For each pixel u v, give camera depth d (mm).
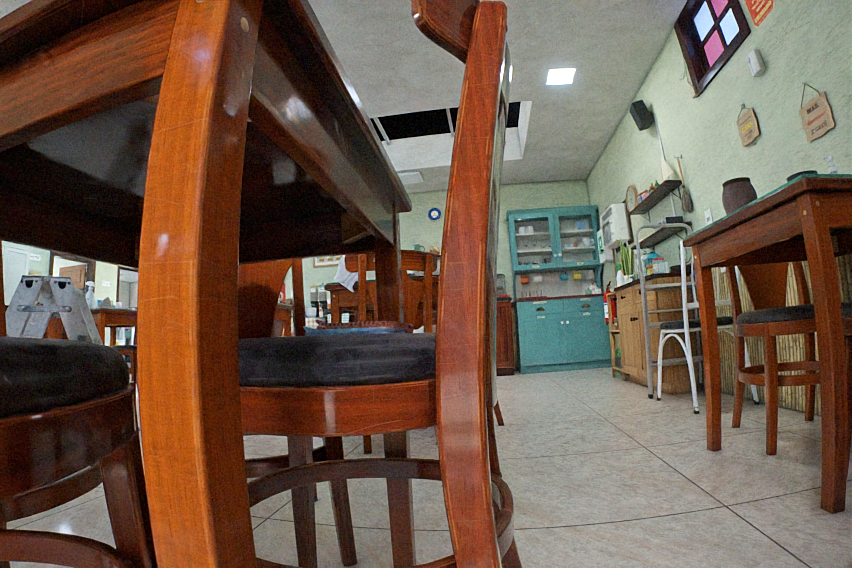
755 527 689
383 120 4306
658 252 3112
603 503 977
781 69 1393
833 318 697
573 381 3570
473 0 414
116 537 333
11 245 4932
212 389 206
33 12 227
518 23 2336
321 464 699
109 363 287
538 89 3112
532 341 4626
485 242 377
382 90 3068
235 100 240
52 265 5691
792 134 1413
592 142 4080
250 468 706
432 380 386
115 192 602
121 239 779
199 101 214
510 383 3830
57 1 224
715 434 1226
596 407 2291
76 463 209
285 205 768
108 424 259
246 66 252
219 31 220
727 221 1064
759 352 1801
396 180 698
